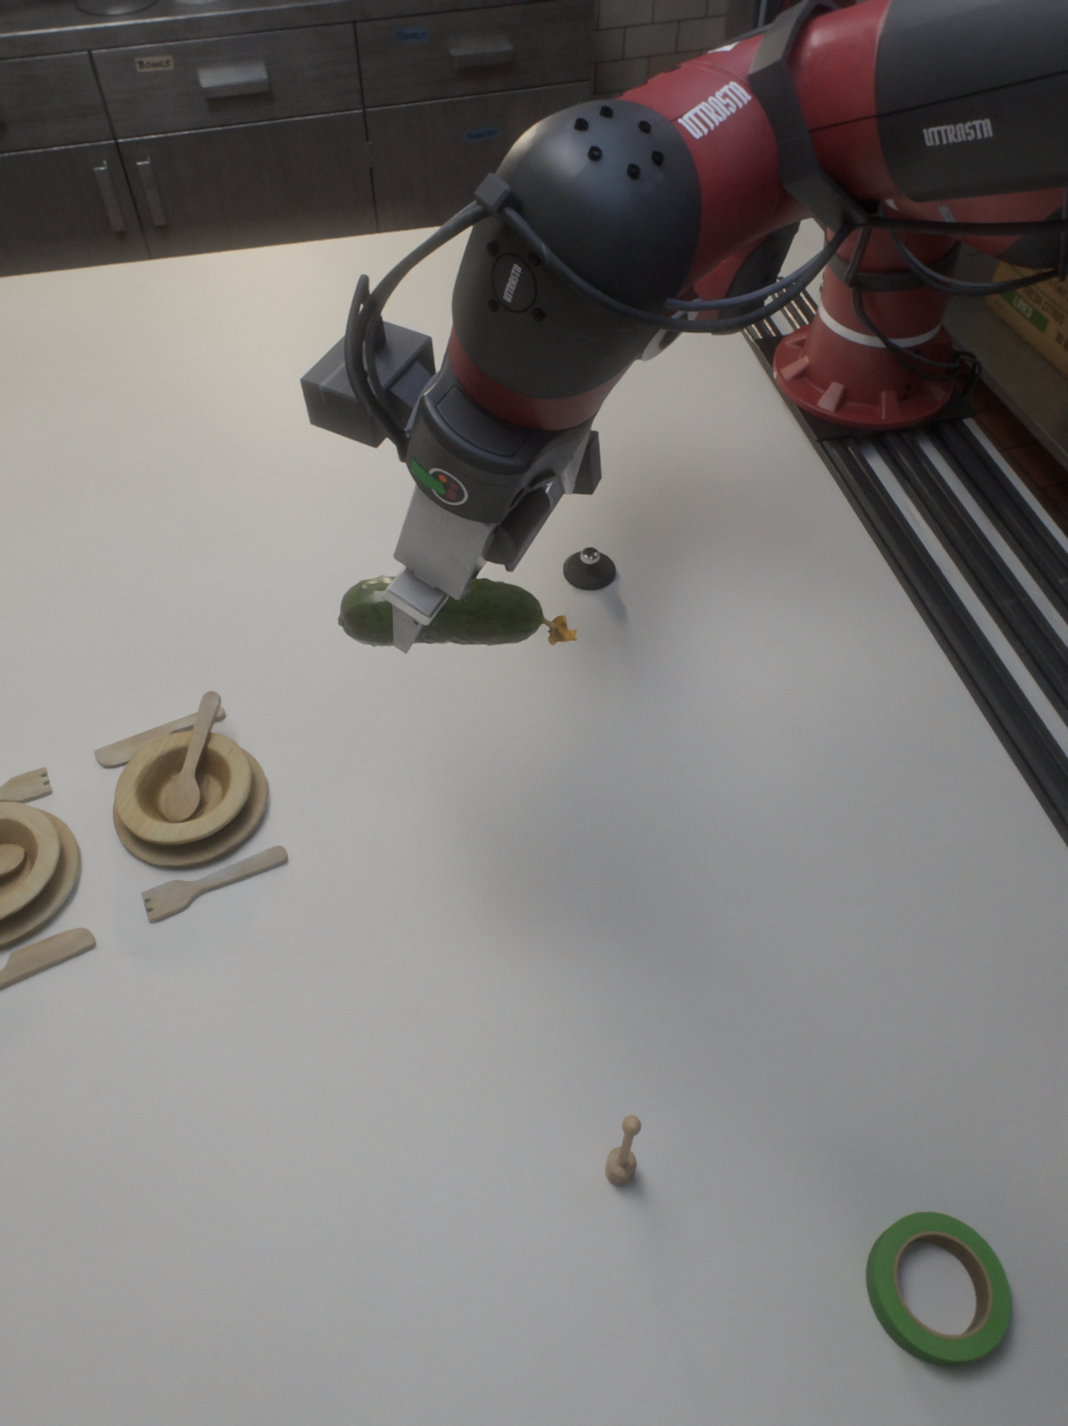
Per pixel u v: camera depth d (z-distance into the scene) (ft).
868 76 1.470
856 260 3.443
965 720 3.266
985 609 3.552
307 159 7.319
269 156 7.232
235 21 6.560
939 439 4.034
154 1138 2.496
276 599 3.559
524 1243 2.364
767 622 3.510
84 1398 2.184
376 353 1.910
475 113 7.414
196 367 4.350
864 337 3.796
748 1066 2.609
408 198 7.733
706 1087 2.577
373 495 3.880
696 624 3.502
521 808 3.060
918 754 3.187
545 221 1.368
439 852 2.970
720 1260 2.346
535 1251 2.354
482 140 7.571
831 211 1.635
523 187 1.375
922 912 2.867
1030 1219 2.402
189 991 2.717
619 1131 2.512
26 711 3.263
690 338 4.500
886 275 3.591
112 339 4.466
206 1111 2.535
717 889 2.905
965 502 3.878
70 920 2.836
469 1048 2.631
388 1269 2.331
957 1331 2.267
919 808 3.070
